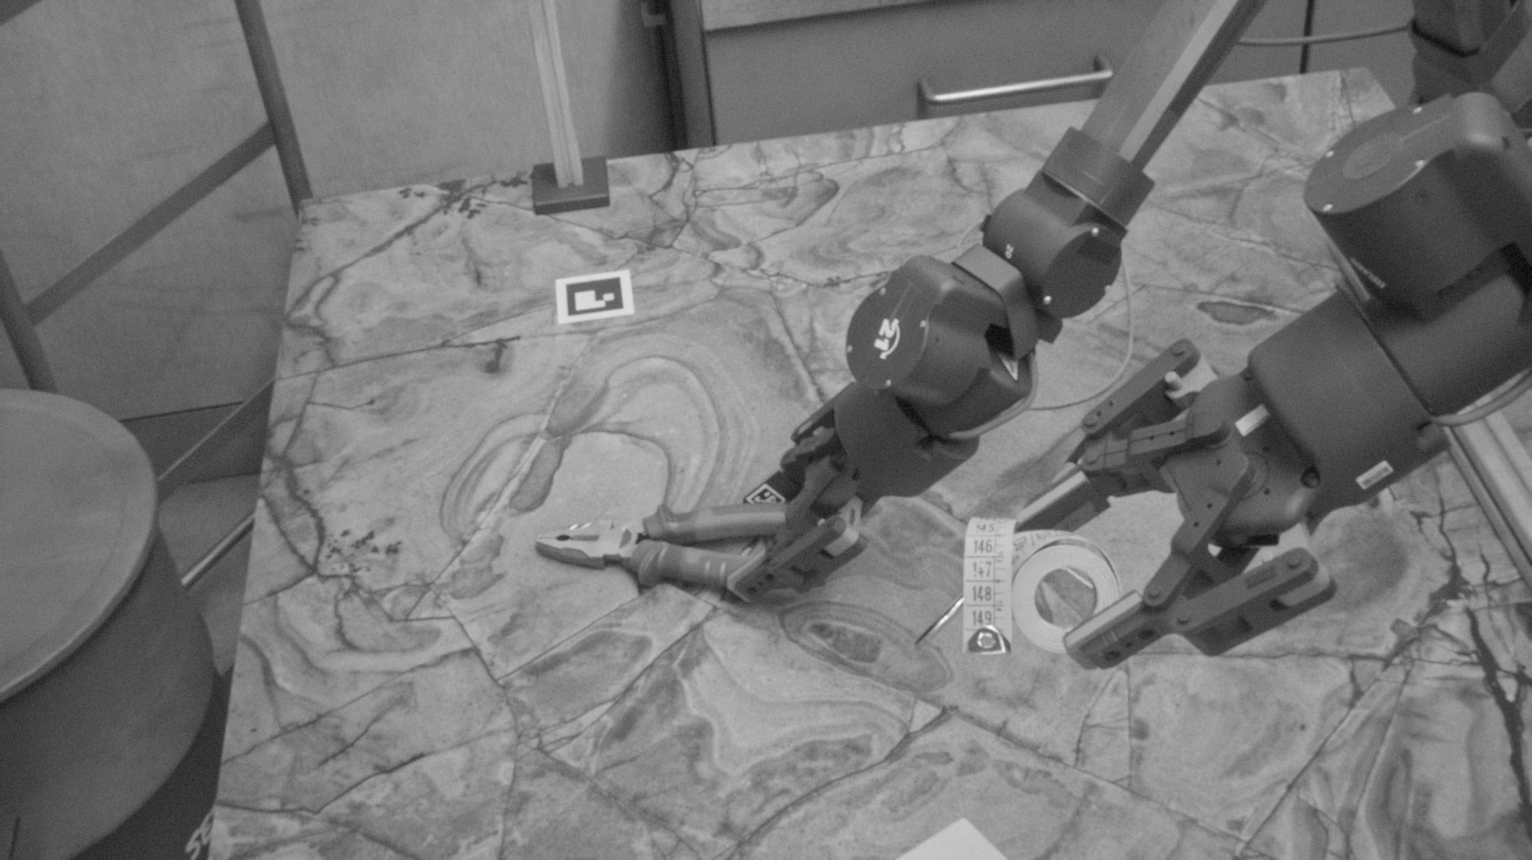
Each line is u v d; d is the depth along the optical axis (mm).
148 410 2420
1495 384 706
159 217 1867
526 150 2254
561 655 1123
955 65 1640
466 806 1041
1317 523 720
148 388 2397
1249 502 725
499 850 1016
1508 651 1067
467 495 1239
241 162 1947
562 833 1022
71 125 2143
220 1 2074
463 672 1119
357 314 1404
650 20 2122
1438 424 712
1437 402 704
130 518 1433
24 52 2077
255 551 1213
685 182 1506
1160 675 1075
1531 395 1233
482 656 1127
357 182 2249
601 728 1077
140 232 1850
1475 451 1154
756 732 1066
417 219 1495
